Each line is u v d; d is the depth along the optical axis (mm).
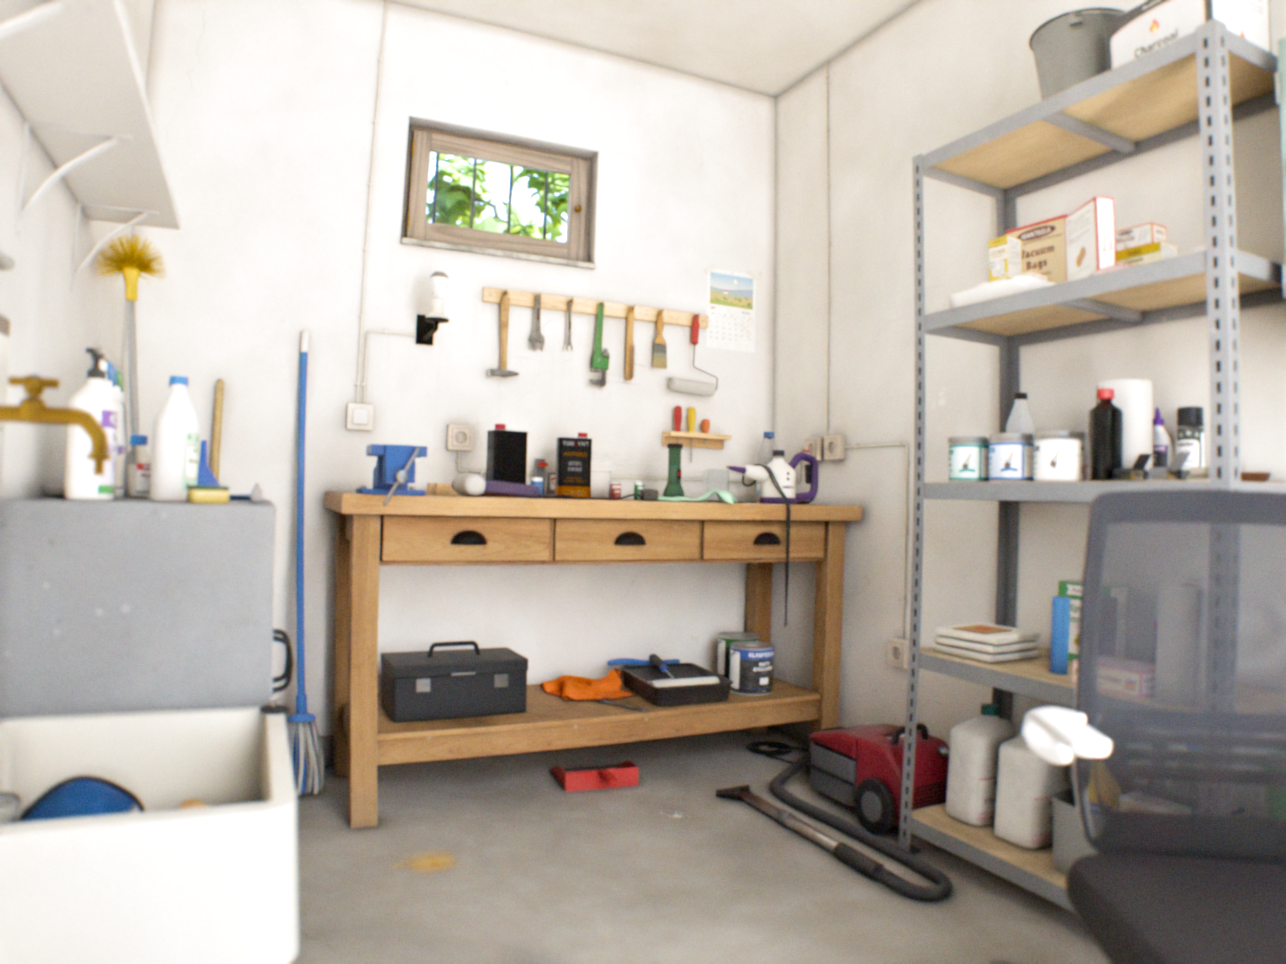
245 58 2512
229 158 2493
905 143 2682
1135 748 1074
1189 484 1447
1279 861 1059
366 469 2672
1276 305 1623
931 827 1987
